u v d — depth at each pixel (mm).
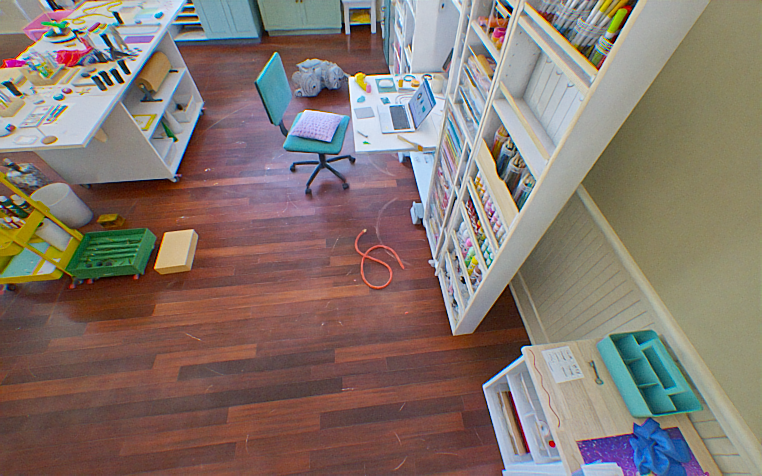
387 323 2015
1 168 2824
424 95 1976
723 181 886
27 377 1801
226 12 4014
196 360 1867
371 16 4463
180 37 4205
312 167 2881
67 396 1745
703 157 931
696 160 951
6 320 1997
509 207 1053
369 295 2129
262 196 2659
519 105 1077
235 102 3499
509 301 2115
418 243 2390
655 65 613
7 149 1692
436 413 1717
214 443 1625
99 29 2552
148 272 2214
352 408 1727
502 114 1044
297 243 2377
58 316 2017
